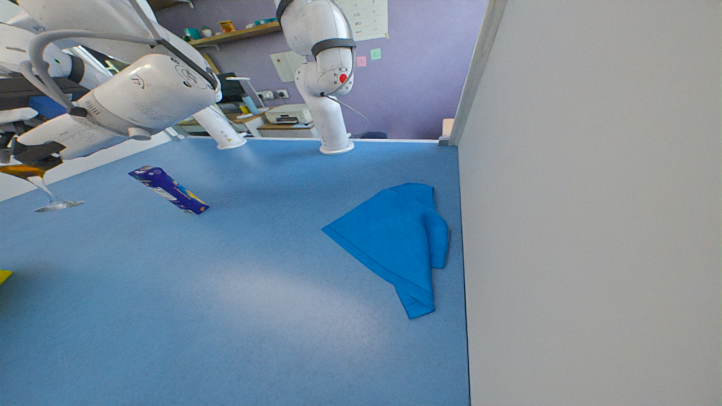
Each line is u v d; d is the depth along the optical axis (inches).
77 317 11.09
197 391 7.87
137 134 9.66
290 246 13.51
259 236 14.67
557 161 4.71
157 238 15.87
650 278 2.48
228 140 31.51
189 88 8.73
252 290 11.17
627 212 2.91
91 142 9.62
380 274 10.79
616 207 3.08
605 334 2.88
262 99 77.96
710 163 2.15
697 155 2.27
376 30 51.33
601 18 4.19
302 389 7.56
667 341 2.21
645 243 2.60
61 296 12.38
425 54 52.84
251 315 10.05
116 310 11.16
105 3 7.04
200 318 10.23
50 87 7.58
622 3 3.73
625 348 2.60
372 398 7.14
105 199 22.60
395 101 65.83
